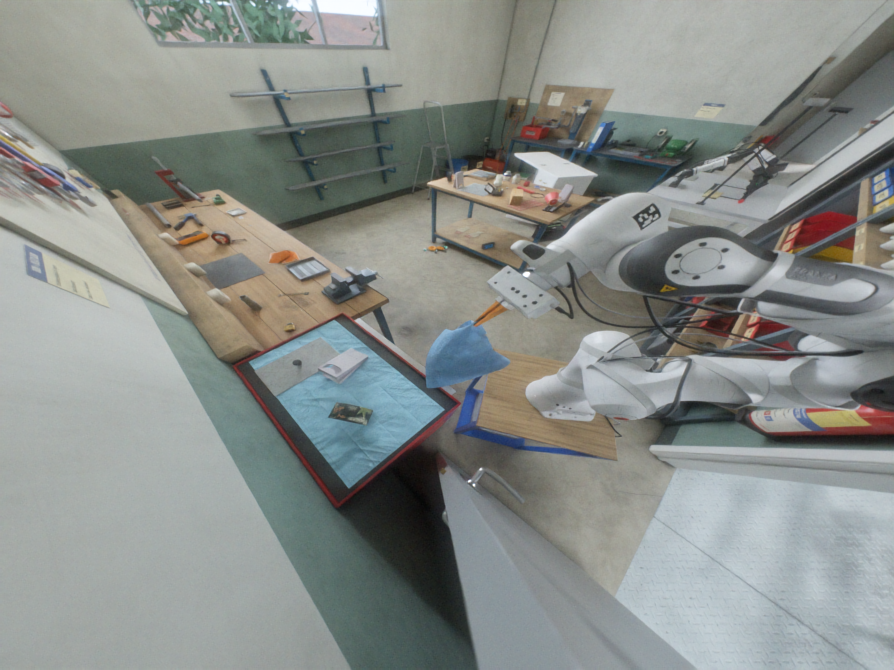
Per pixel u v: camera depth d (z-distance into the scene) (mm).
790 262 236
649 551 1154
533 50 3150
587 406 682
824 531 1206
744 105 2454
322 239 3045
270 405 726
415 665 363
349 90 2553
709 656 954
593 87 3040
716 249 235
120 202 1552
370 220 3394
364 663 307
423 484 1328
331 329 924
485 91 3563
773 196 2107
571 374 582
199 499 323
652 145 3067
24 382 280
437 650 425
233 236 1525
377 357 841
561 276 359
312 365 816
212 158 2277
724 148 2724
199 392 535
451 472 510
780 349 392
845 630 999
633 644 189
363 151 3091
